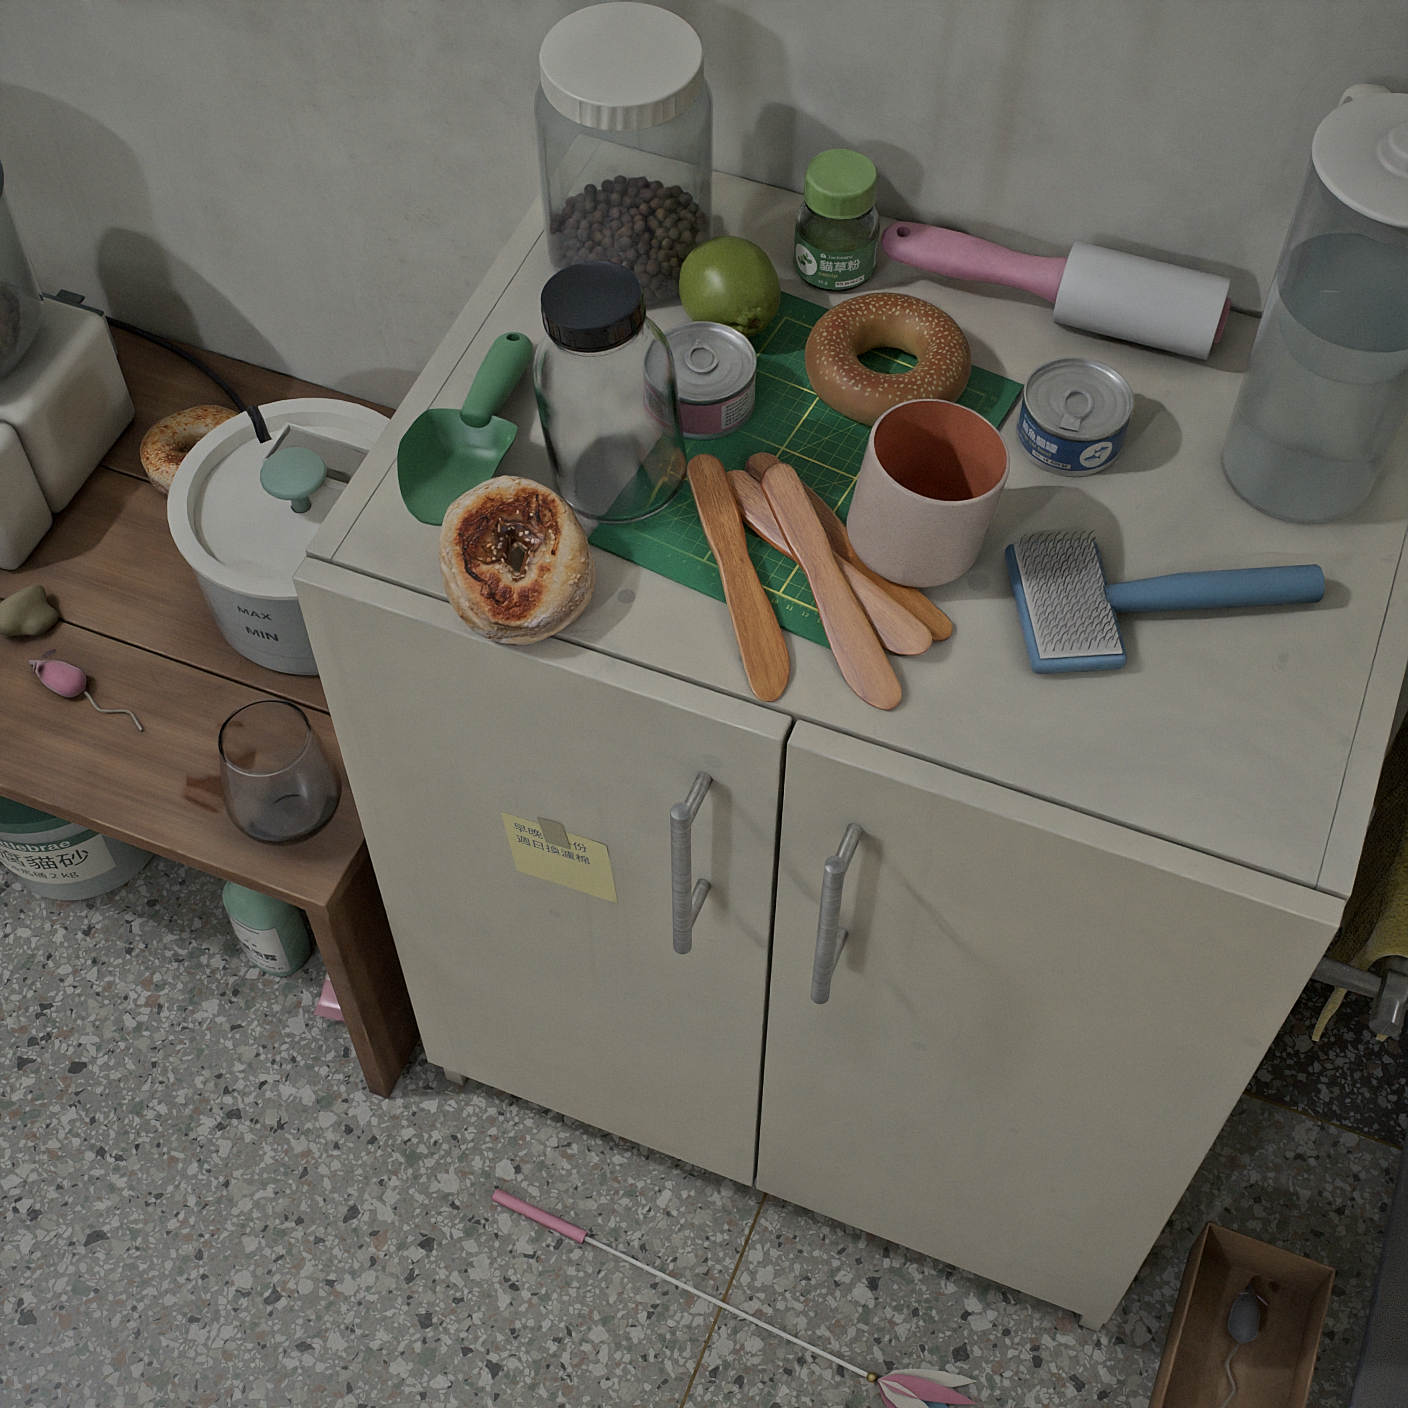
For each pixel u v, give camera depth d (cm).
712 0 123.1
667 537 115.1
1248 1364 164.7
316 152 148.2
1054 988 117.8
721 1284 168.8
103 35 147.0
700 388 117.4
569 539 110.1
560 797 122.8
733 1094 150.4
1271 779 106.0
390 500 117.1
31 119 158.1
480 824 130.2
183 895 190.2
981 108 121.7
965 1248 157.3
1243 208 120.1
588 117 114.3
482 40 133.0
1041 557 112.6
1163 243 124.5
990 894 112.0
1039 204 125.9
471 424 117.7
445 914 144.3
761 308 120.7
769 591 112.8
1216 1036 114.9
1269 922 103.3
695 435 119.1
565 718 114.8
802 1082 143.5
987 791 105.8
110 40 147.2
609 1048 152.8
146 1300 168.0
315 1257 170.1
